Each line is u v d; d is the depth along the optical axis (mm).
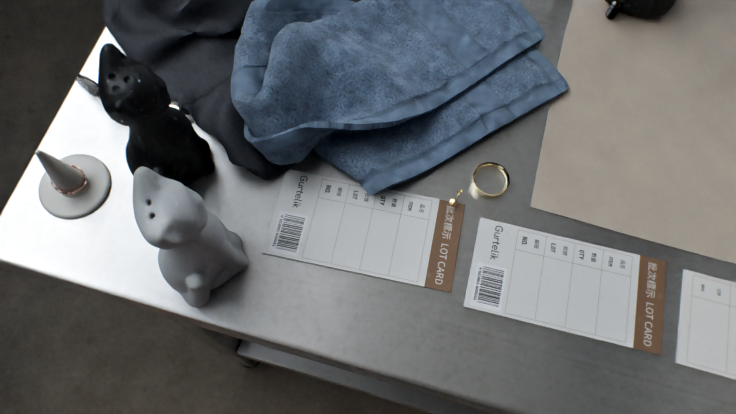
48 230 371
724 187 391
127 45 408
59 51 1254
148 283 360
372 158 379
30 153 1163
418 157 387
